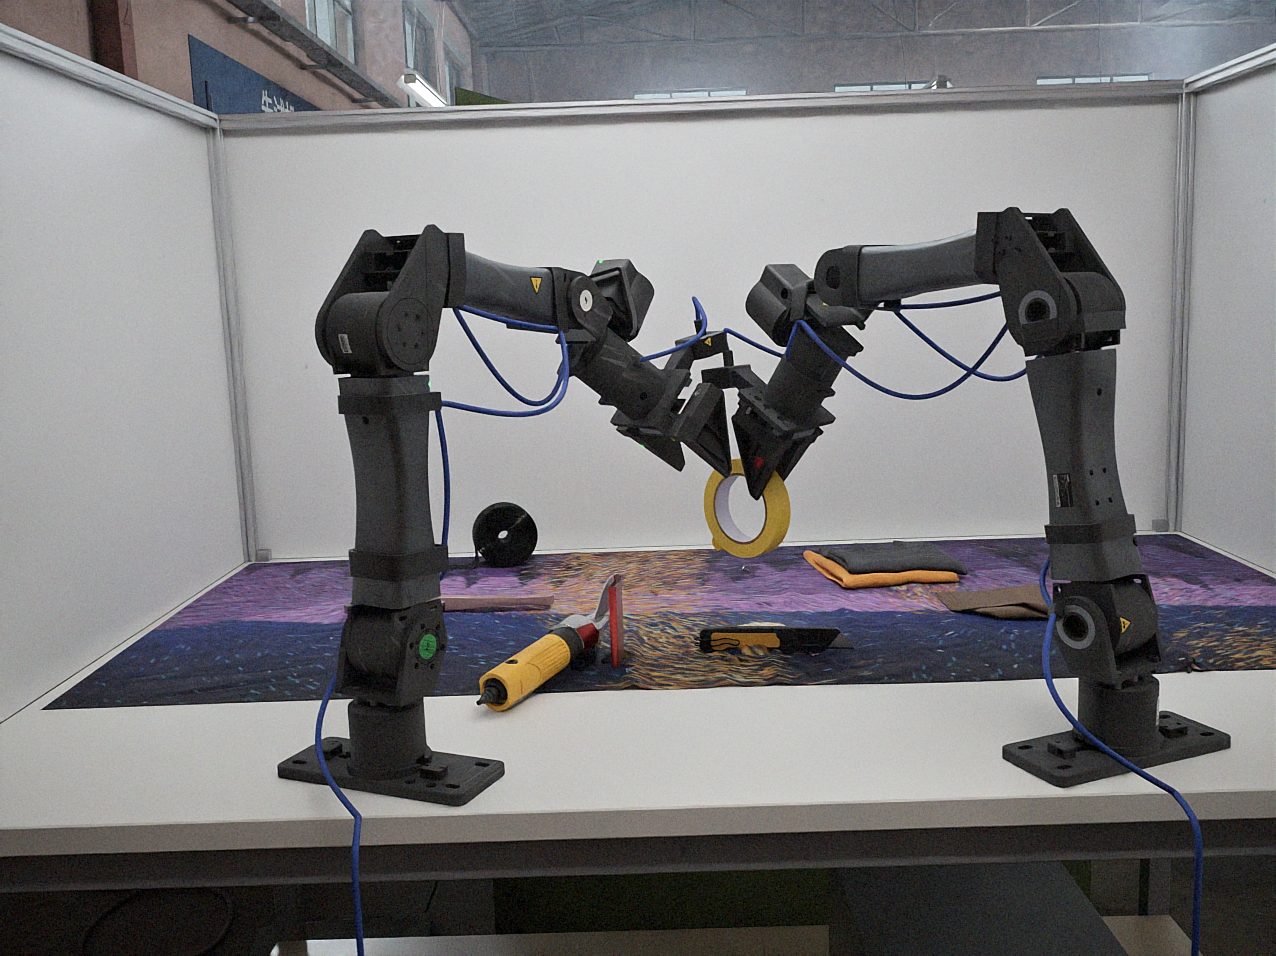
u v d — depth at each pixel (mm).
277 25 6995
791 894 2098
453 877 946
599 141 1793
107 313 1431
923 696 1155
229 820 930
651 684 1215
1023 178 1799
